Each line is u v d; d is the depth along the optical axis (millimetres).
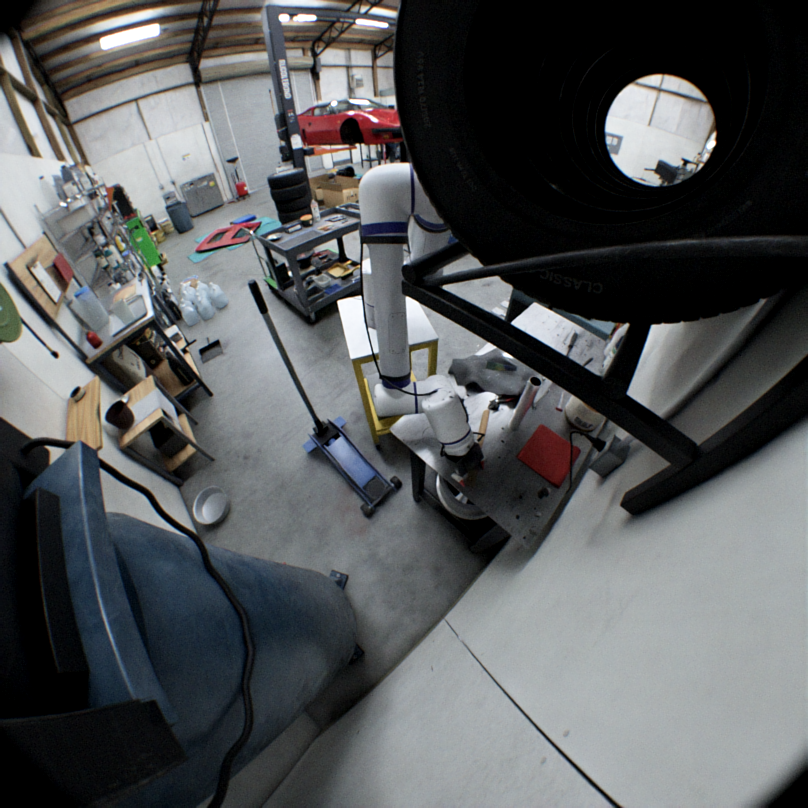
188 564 320
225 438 1914
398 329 713
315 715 918
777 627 72
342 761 409
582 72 399
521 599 546
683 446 254
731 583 129
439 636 904
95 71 2289
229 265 3765
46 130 1576
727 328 373
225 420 2015
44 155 1502
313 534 1519
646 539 292
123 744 64
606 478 625
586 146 594
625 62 410
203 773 138
